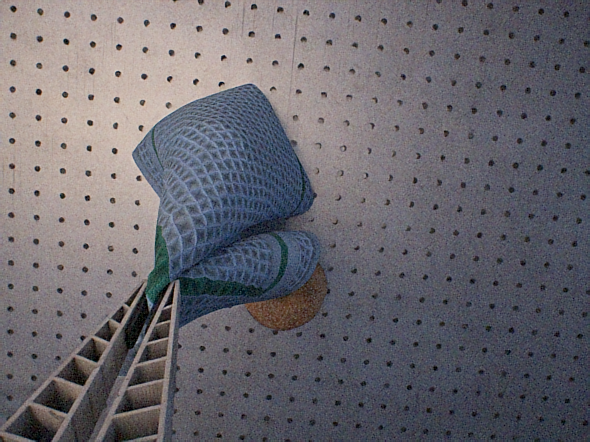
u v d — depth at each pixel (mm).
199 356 476
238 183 258
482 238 464
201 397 483
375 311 473
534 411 492
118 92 436
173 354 144
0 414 482
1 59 430
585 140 451
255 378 481
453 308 474
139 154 434
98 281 463
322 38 433
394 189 455
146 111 439
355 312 473
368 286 469
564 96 445
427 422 492
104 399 137
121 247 458
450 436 495
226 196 240
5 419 483
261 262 260
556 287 473
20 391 478
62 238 456
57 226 454
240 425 488
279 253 283
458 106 444
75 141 442
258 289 269
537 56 439
